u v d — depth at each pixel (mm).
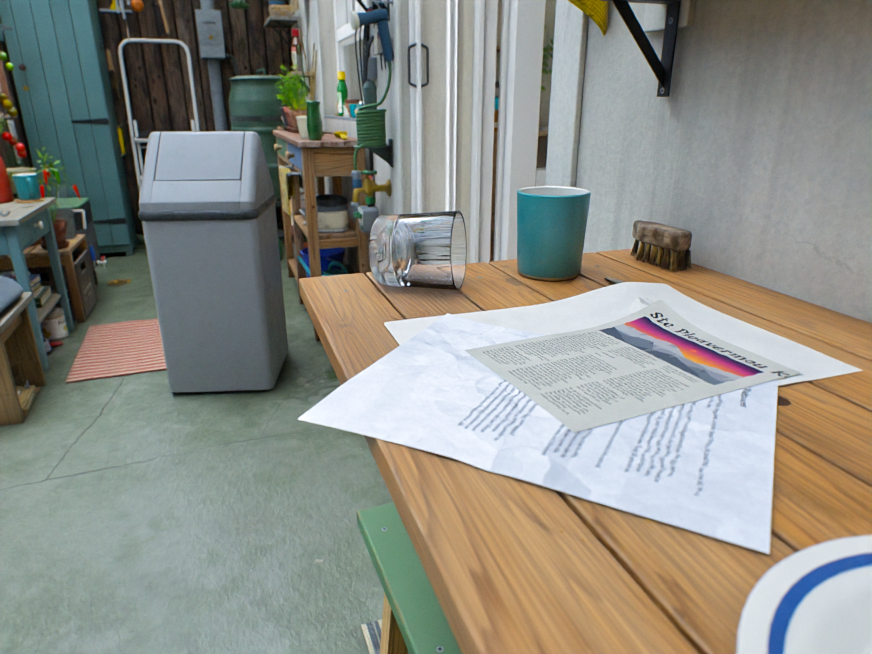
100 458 1690
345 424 389
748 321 567
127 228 3877
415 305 615
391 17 1854
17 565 1297
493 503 311
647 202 845
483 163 2004
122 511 1470
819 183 597
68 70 3496
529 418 391
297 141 2254
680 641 231
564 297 639
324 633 1131
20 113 3567
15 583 1248
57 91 3512
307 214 2338
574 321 566
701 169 742
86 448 1739
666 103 787
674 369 459
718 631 235
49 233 2480
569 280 700
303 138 2400
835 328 548
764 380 440
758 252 676
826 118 582
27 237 2181
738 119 681
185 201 1829
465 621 241
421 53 1843
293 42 3475
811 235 612
